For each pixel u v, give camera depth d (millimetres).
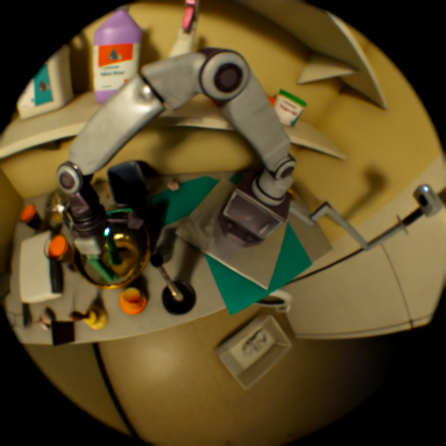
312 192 925
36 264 286
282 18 199
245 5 185
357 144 581
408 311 379
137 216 256
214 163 816
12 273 250
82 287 372
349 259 781
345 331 761
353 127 570
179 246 570
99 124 128
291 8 132
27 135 133
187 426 569
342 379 991
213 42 305
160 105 138
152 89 123
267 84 491
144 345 927
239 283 555
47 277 288
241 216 559
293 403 815
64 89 179
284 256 683
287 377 1000
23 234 341
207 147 706
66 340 232
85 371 471
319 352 1203
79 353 522
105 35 117
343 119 605
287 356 1138
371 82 262
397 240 494
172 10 177
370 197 582
